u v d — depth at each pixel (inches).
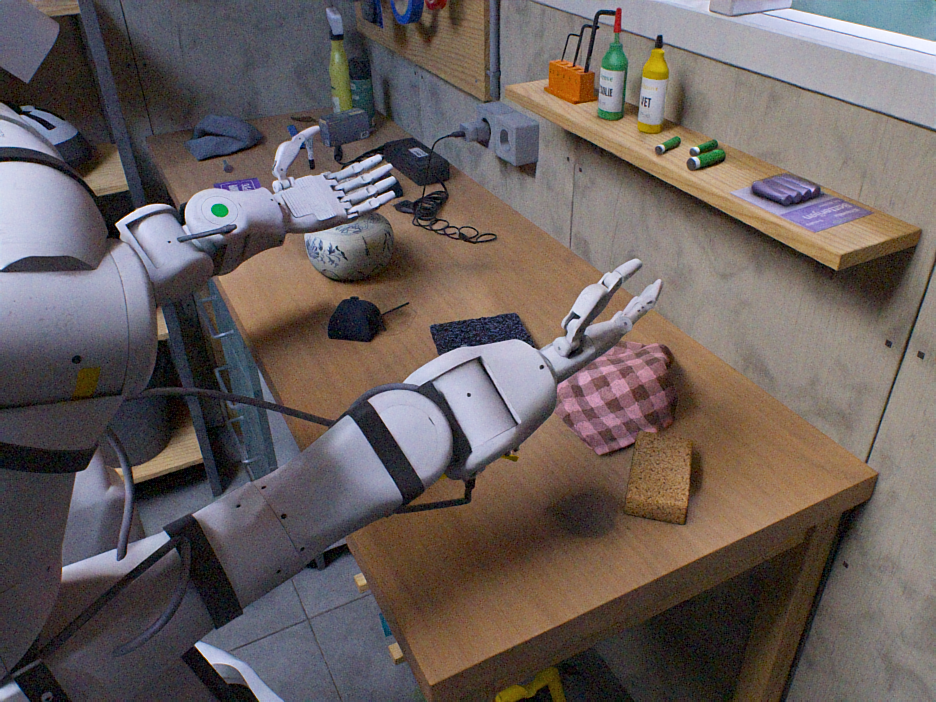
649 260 45.48
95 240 16.79
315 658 66.66
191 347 85.70
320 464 23.63
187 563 21.36
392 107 75.05
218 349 84.24
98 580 21.20
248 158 67.77
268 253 52.86
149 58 70.12
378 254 48.15
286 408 26.68
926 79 27.85
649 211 44.26
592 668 65.54
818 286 34.96
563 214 52.57
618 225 47.29
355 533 32.06
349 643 67.82
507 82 54.56
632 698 63.00
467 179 63.23
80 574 21.45
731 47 35.42
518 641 27.77
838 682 40.77
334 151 67.26
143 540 22.58
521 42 51.48
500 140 53.95
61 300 15.82
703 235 40.80
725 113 37.14
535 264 51.10
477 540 31.67
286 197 41.23
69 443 16.95
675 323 44.89
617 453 35.88
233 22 71.88
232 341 64.78
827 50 31.08
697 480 34.36
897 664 36.80
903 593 35.34
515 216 57.27
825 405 36.47
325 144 69.95
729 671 49.53
